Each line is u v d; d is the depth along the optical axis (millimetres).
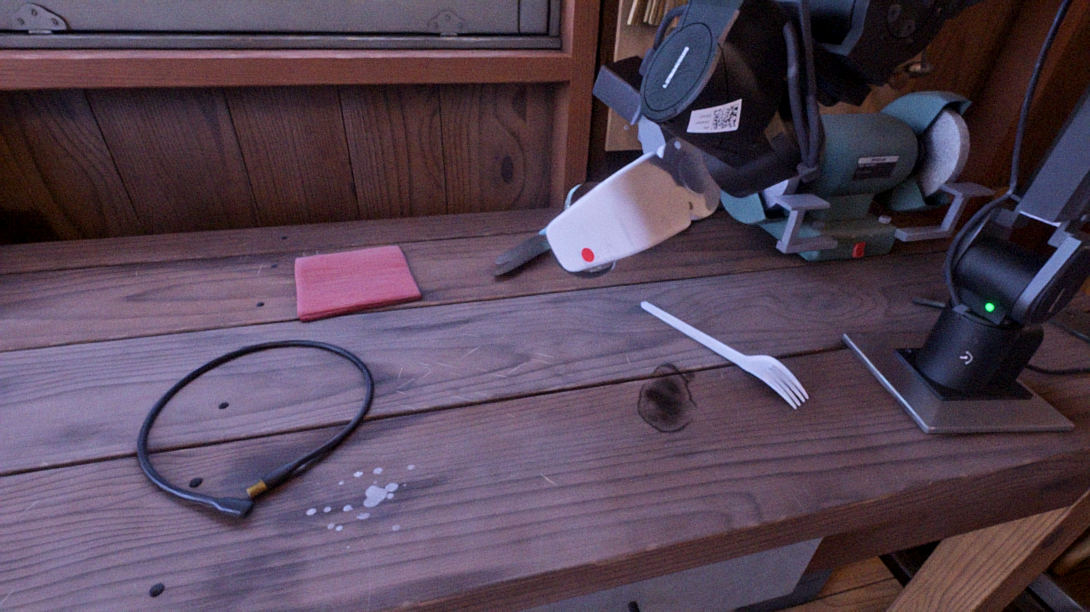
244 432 472
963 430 497
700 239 840
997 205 488
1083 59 1158
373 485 429
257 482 428
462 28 804
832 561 579
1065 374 580
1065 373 577
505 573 371
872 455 473
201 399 505
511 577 369
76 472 431
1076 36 1120
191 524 395
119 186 829
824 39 289
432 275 717
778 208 745
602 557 384
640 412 510
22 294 646
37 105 747
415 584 363
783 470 456
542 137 954
